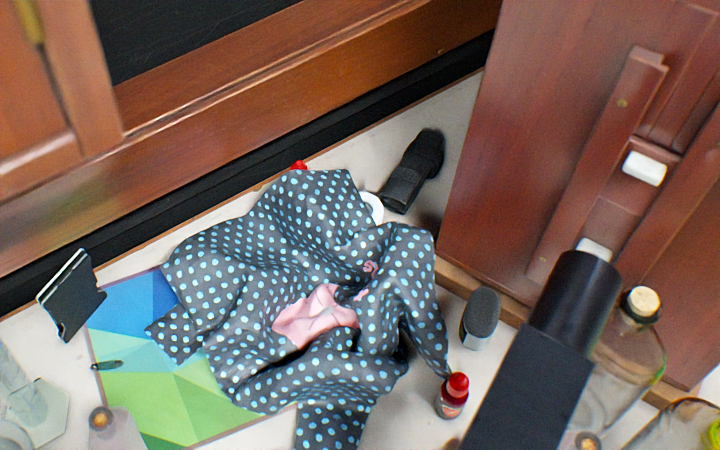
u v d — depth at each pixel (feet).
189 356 2.572
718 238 1.861
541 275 2.314
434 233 2.840
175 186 2.389
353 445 2.372
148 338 2.647
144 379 2.564
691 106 1.658
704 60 1.568
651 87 1.639
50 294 2.429
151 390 2.541
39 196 2.091
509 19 1.788
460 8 2.537
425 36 2.543
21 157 1.062
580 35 1.702
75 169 2.098
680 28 1.550
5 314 2.911
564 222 2.092
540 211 2.179
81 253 2.509
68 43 0.957
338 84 2.471
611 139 1.799
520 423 1.566
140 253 2.845
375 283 2.339
